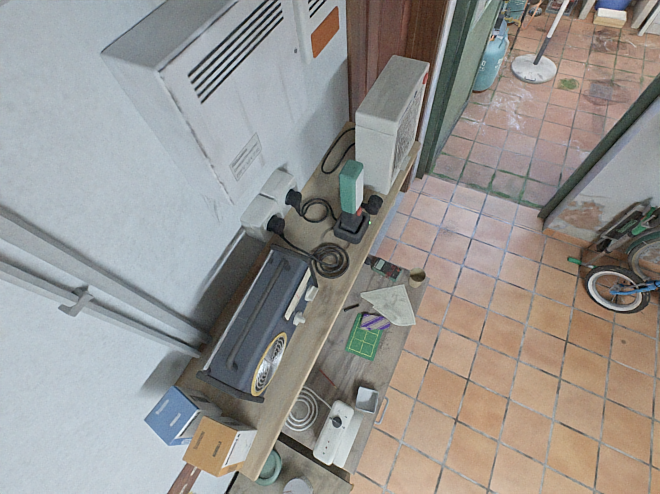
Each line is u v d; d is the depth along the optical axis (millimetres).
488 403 2086
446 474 1926
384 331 1491
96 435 521
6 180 297
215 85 375
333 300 731
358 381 1399
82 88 325
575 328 2267
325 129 882
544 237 2609
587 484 1863
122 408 554
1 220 289
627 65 3500
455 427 2036
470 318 2345
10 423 385
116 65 325
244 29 383
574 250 2540
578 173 2218
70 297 378
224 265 677
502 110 3304
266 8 403
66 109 319
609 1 3848
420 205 2827
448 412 2076
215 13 347
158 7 363
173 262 536
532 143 3075
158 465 734
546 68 3463
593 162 2109
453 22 1818
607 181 2030
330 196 867
